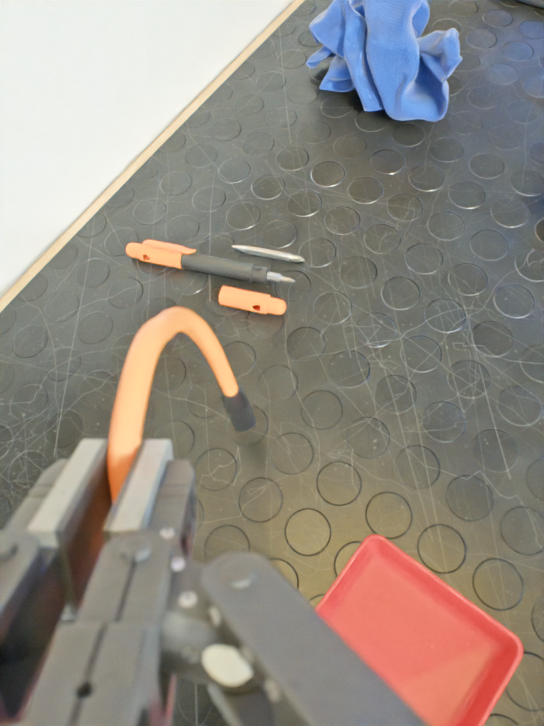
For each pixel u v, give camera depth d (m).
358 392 0.324
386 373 0.328
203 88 0.469
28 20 0.313
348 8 0.384
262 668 0.075
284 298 0.356
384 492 0.298
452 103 0.417
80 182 0.406
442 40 0.368
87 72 0.364
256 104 0.436
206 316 0.356
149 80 0.413
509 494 0.292
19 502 0.315
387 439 0.311
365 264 0.362
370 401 0.321
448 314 0.340
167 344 0.350
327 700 0.070
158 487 0.122
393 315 0.344
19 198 0.369
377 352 0.334
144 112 0.426
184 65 0.436
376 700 0.070
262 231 0.381
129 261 0.381
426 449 0.306
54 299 0.373
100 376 0.345
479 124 0.405
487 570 0.277
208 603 0.087
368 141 0.408
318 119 0.422
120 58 0.381
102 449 0.129
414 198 0.381
